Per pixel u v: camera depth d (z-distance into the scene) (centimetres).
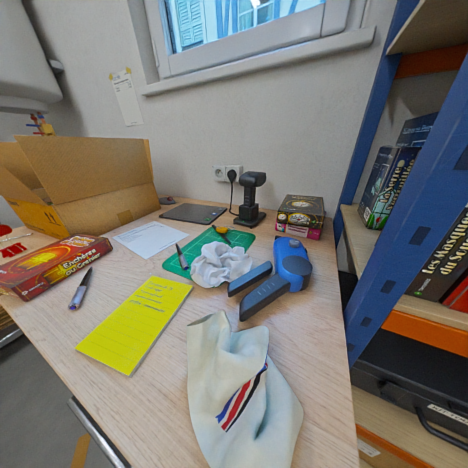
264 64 47.6
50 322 26.6
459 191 13.5
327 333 23.9
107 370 20.6
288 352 21.8
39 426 70.5
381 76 37.9
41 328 25.7
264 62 47.4
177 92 65.3
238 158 66.6
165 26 62.8
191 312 27.5
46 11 75.1
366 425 36.3
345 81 43.7
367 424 36.4
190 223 59.3
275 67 48.6
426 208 14.8
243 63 49.7
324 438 15.4
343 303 49.9
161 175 90.7
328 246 43.8
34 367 89.8
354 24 43.3
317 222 42.0
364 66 41.1
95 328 24.8
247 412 15.0
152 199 69.1
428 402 34.0
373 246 31.7
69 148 41.8
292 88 49.1
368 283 20.9
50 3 72.3
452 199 13.8
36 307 29.2
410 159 29.7
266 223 57.6
